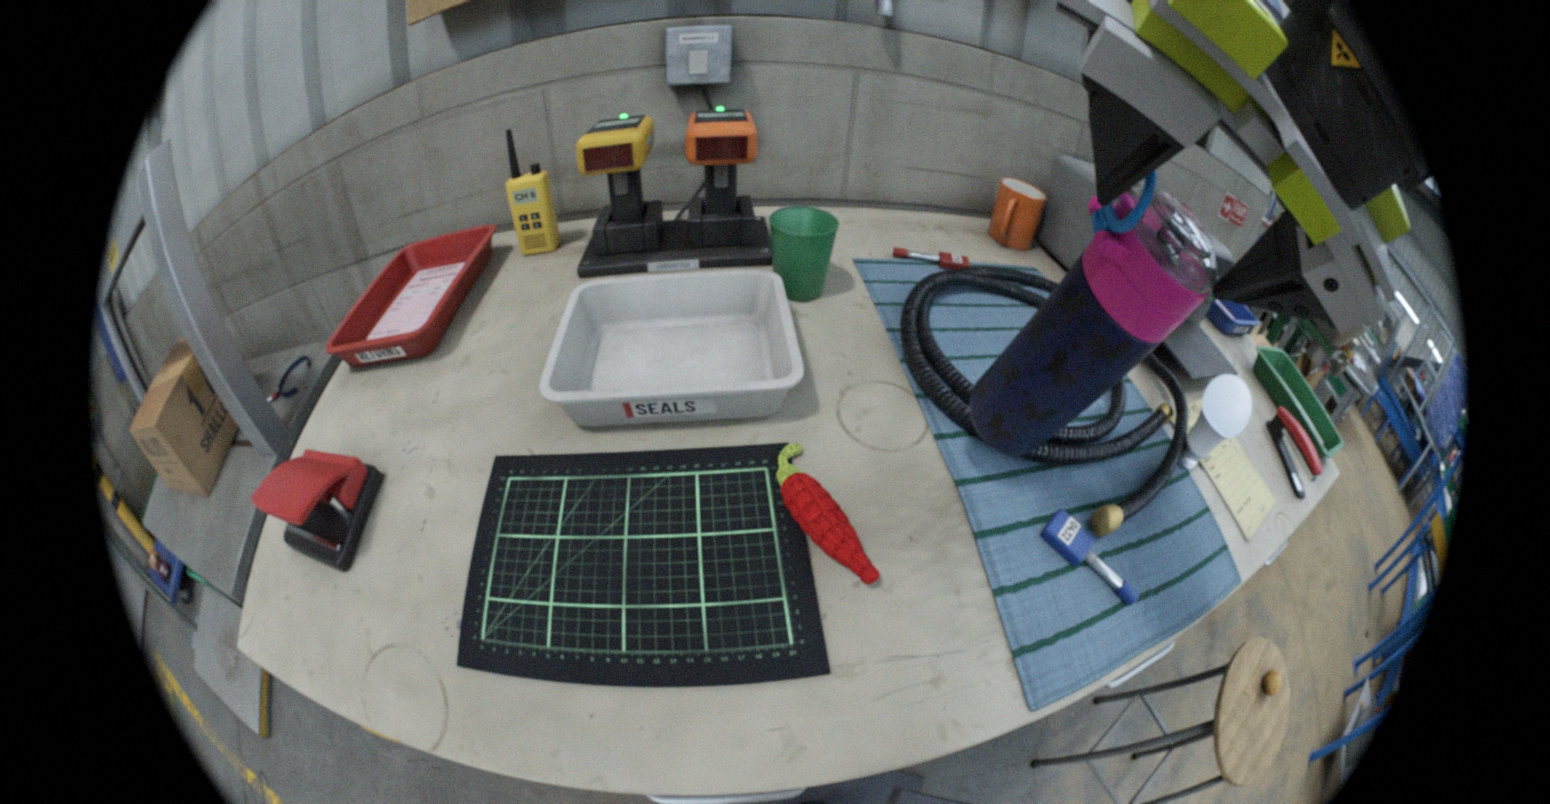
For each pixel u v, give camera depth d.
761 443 0.357
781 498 0.318
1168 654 0.894
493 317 0.460
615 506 0.304
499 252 0.572
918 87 0.568
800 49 0.518
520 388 0.384
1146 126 0.088
